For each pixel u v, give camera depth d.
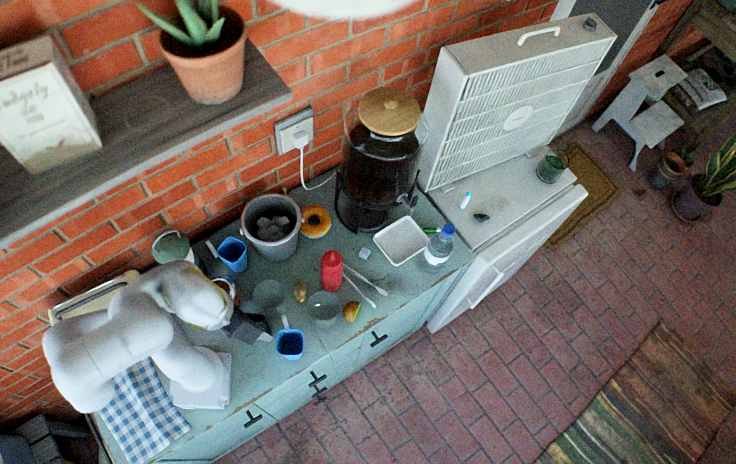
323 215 1.308
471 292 1.651
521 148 1.491
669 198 2.596
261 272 1.256
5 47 0.556
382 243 1.324
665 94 2.665
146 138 0.691
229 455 1.797
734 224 2.573
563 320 2.195
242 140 1.065
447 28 1.180
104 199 0.929
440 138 1.195
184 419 1.068
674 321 2.247
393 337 1.814
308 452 1.837
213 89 0.690
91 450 1.731
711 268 2.414
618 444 1.944
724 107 2.698
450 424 1.941
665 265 2.390
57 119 0.584
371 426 1.908
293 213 1.231
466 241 1.385
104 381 0.664
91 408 0.696
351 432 1.889
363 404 1.946
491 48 1.034
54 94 0.549
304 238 1.312
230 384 1.120
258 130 1.072
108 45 0.663
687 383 2.097
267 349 1.168
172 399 1.086
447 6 1.101
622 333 2.193
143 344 0.685
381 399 1.962
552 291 2.259
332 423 1.898
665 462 1.917
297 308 1.223
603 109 2.854
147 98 0.726
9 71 0.501
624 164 2.669
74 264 1.018
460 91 1.028
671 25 2.313
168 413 1.067
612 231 2.448
